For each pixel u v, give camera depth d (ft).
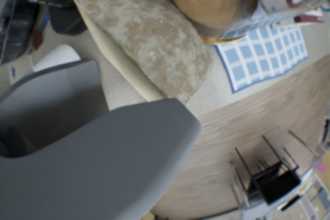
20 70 0.724
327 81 2.121
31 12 0.419
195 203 5.538
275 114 3.385
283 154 3.890
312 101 2.796
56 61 0.482
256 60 0.504
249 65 0.520
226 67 0.544
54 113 0.199
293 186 1.339
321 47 0.299
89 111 0.282
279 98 3.178
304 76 2.629
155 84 0.248
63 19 0.413
